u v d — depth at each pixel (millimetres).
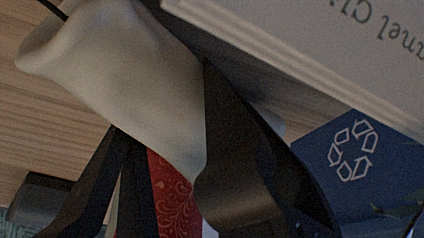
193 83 134
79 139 265
